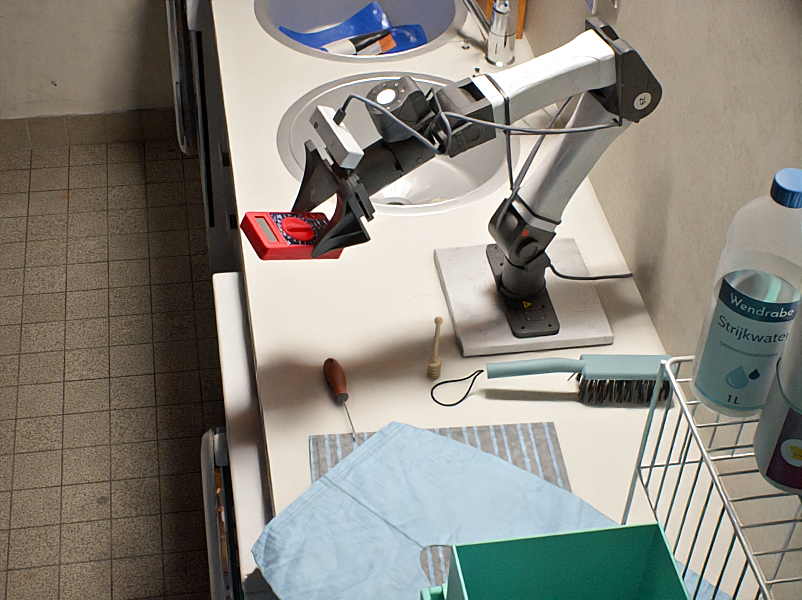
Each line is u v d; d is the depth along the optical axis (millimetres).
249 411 1885
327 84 2402
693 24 1721
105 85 3634
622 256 2081
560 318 1945
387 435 1778
